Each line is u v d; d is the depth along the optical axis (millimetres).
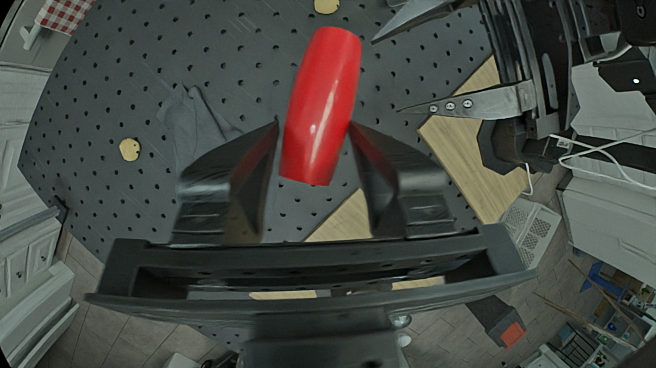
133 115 369
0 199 355
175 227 64
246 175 86
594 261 2227
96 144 362
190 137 393
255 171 114
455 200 561
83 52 300
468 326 1847
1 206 355
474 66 472
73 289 1061
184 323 69
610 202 1104
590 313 2704
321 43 119
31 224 272
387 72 443
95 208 395
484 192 555
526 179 576
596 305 2694
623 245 1044
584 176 1343
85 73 315
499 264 66
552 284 2031
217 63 379
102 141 365
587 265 2185
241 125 421
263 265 61
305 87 120
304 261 63
